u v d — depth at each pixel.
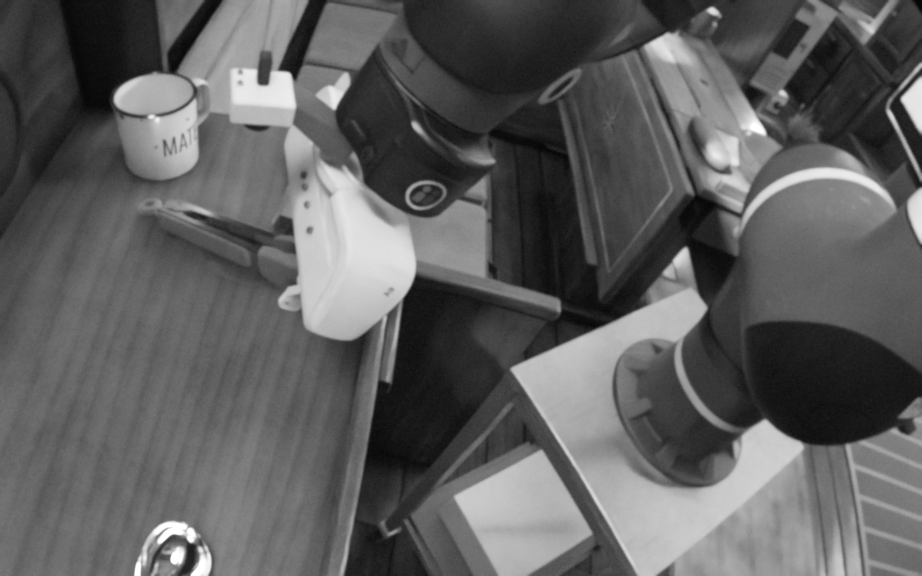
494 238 1.700
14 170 0.508
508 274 1.641
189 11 0.648
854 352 0.215
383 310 0.343
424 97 0.255
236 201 0.553
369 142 0.287
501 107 0.250
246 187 0.561
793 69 1.370
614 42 0.244
